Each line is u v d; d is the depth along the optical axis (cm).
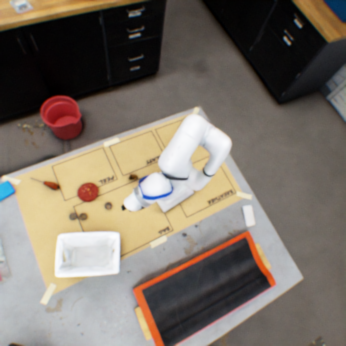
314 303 202.5
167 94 253.7
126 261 107.8
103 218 112.6
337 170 254.4
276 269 116.9
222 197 125.5
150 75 258.4
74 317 97.2
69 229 108.6
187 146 73.6
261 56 260.9
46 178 114.8
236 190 128.1
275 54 243.6
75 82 212.3
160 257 110.7
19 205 108.6
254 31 255.5
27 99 203.0
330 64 236.8
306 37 207.4
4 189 108.6
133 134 130.1
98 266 97.0
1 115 204.1
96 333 96.4
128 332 98.3
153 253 110.8
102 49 195.7
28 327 93.4
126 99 243.7
